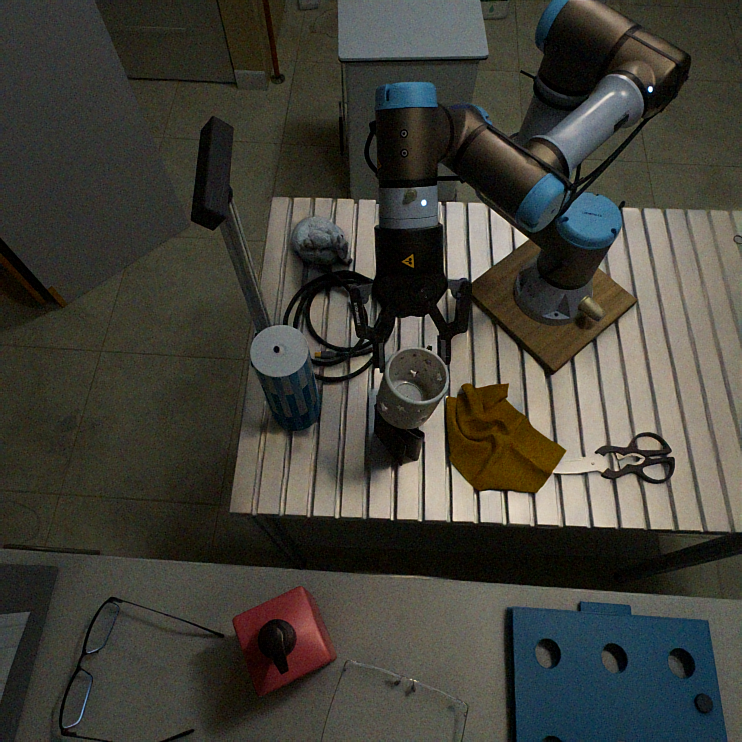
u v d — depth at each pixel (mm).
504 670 686
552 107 757
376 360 691
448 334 675
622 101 645
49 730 660
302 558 1533
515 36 2511
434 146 602
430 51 1557
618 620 685
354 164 1910
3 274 2001
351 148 1849
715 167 2204
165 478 1706
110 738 657
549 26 697
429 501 886
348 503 885
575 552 1400
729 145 2250
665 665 666
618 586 1583
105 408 1797
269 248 1081
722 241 1088
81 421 1781
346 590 722
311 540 1411
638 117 661
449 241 1088
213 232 2076
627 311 1025
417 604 716
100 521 1654
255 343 769
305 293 1028
